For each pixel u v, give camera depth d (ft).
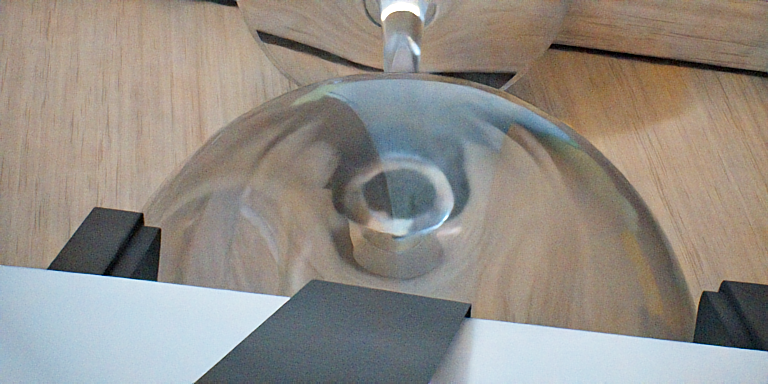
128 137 1.284
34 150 1.246
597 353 0.411
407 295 0.433
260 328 0.373
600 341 0.421
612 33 1.519
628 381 0.392
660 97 1.498
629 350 0.417
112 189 1.229
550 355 0.405
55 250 1.161
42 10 1.401
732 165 1.432
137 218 0.645
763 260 1.329
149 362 0.369
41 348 0.371
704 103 1.506
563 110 1.447
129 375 0.360
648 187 1.379
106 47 1.377
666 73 1.534
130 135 1.287
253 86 1.377
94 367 0.362
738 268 1.313
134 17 1.422
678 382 0.396
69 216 1.194
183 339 0.386
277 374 0.335
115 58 1.367
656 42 1.529
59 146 1.257
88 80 1.334
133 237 0.635
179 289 0.423
